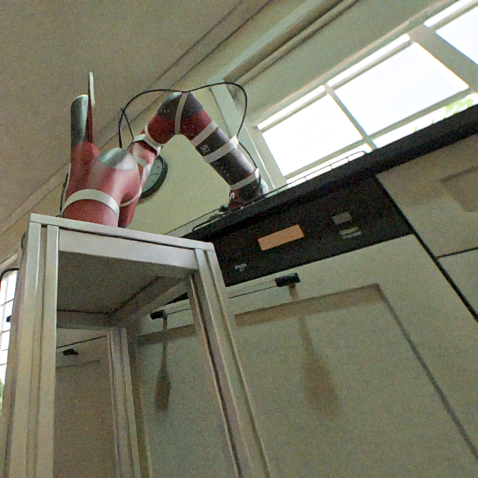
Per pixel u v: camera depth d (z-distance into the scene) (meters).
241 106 1.500
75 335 0.889
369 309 0.420
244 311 0.542
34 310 0.298
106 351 0.773
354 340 0.422
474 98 0.893
